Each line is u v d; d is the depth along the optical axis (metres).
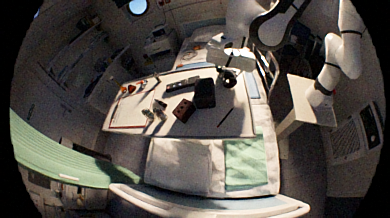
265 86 1.499
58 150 0.296
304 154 0.877
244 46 0.321
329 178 0.529
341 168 0.388
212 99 0.394
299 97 0.457
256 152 0.538
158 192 0.509
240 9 0.214
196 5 1.172
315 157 0.792
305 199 0.592
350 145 0.282
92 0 0.638
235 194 0.460
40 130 0.426
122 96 0.661
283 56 1.657
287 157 0.936
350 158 0.246
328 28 0.417
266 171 0.469
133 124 0.497
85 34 0.988
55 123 0.706
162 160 0.638
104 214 0.816
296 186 0.733
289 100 1.278
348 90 0.397
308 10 0.578
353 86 0.316
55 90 0.698
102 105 1.309
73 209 0.415
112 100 1.504
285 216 0.172
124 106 0.590
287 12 0.126
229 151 0.580
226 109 0.425
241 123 0.381
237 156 0.555
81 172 0.328
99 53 1.449
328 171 0.590
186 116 0.421
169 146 0.676
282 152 0.986
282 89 1.395
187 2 1.131
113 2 0.920
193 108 0.436
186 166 0.590
